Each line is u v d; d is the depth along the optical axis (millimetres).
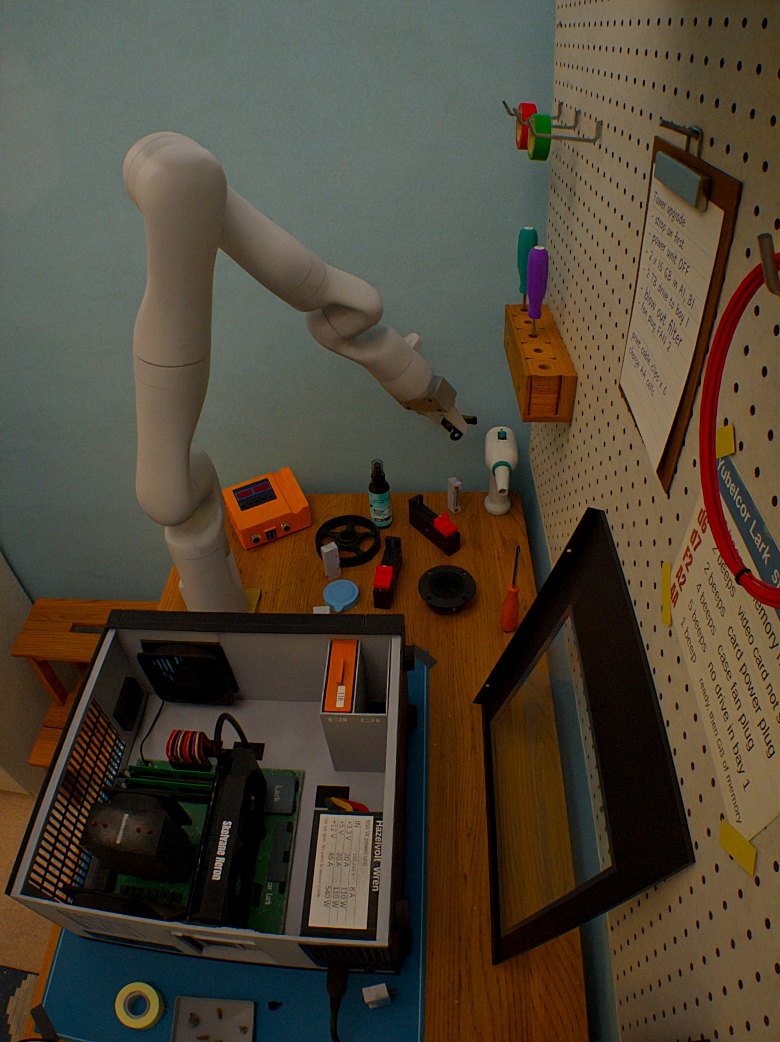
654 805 446
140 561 1531
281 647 823
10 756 1489
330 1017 603
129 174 554
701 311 376
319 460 1296
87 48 774
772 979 258
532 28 748
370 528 1216
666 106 397
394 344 874
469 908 695
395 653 766
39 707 1649
